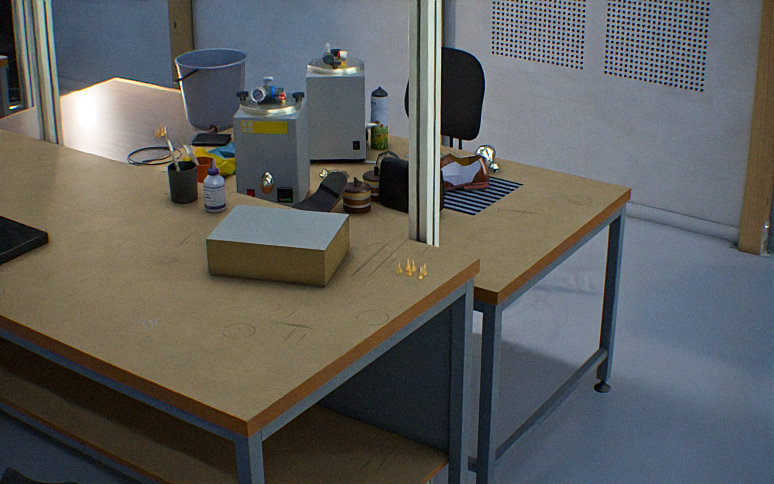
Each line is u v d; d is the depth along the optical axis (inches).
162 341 98.46
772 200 195.94
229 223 112.03
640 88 203.43
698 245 201.32
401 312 103.41
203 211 125.04
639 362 164.11
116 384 96.41
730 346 167.82
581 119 212.57
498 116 222.73
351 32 235.73
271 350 97.13
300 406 93.51
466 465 123.56
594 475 138.94
